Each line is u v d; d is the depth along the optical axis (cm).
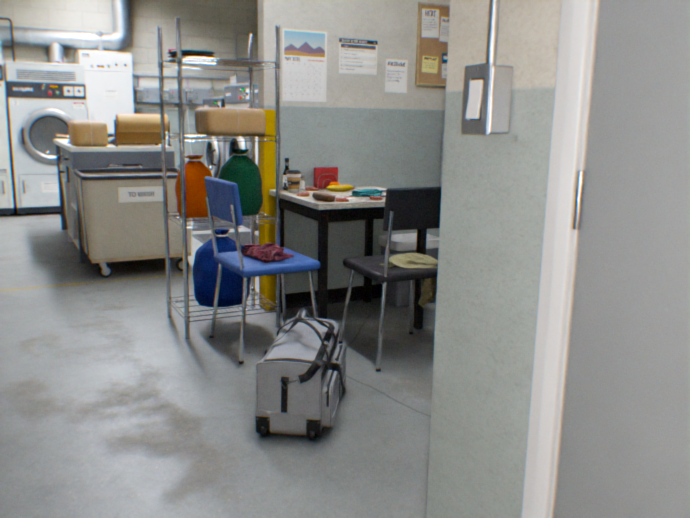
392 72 422.1
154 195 486.8
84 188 468.4
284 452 240.6
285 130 397.8
